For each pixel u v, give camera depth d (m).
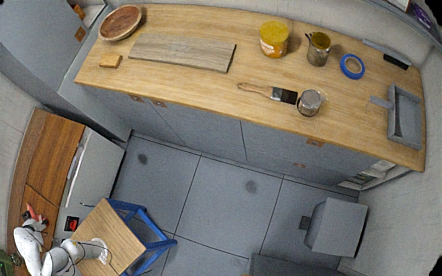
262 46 0.950
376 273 0.856
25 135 1.449
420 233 0.607
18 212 1.279
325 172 1.291
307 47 0.973
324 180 1.466
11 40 0.660
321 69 0.934
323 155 1.048
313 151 1.044
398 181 1.000
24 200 1.296
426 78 0.784
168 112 1.178
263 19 1.048
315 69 0.938
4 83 1.132
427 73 0.767
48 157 1.349
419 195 0.731
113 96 1.203
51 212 1.236
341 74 0.915
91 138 1.443
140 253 1.160
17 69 0.897
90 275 1.151
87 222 1.248
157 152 1.912
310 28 1.001
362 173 1.284
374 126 0.833
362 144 0.823
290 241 1.579
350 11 0.824
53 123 1.417
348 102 0.878
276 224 1.631
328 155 1.026
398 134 0.798
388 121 0.821
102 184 1.658
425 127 0.782
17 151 1.413
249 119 0.920
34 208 1.264
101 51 1.147
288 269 1.150
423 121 0.791
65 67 1.093
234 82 0.971
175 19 1.125
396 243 0.796
